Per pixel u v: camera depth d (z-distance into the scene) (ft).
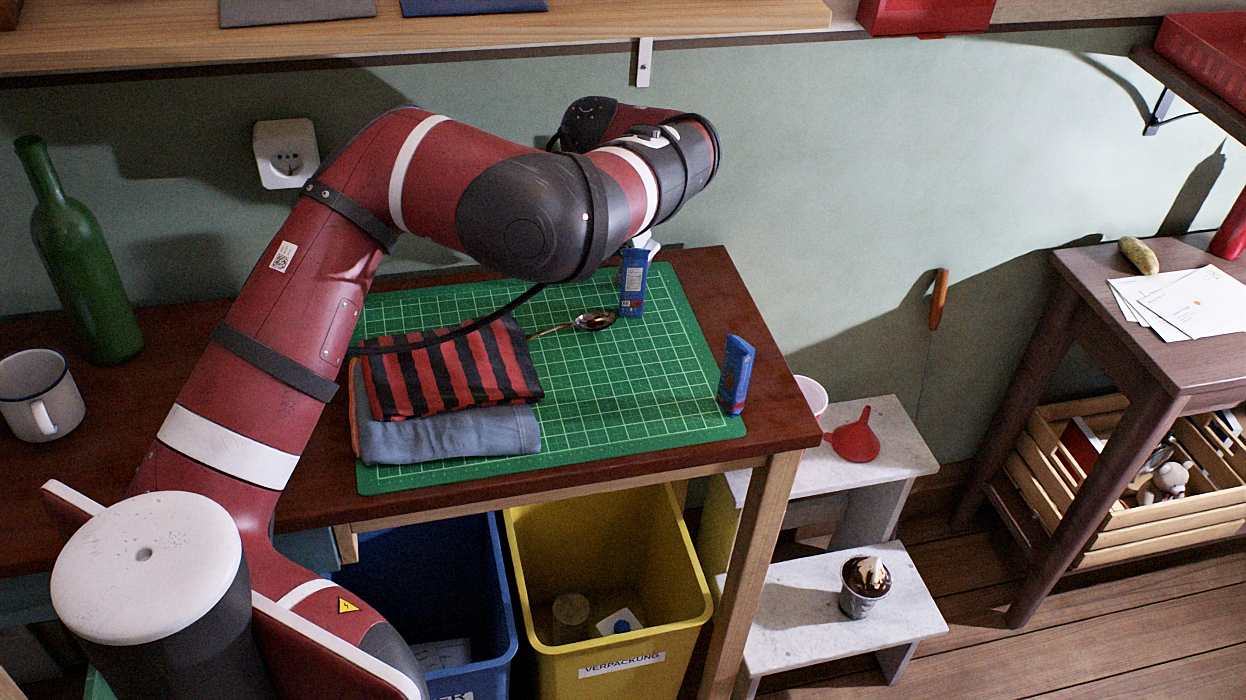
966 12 4.156
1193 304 5.261
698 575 5.184
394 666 2.183
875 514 6.177
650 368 4.131
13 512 3.372
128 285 4.206
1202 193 5.673
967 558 7.103
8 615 3.503
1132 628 6.751
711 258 4.752
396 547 5.622
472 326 2.838
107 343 4.024
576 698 5.320
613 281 4.552
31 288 4.090
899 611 5.783
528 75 4.010
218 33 2.952
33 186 3.779
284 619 1.534
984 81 4.660
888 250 5.311
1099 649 6.608
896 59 4.436
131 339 4.051
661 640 5.058
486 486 3.611
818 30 4.224
